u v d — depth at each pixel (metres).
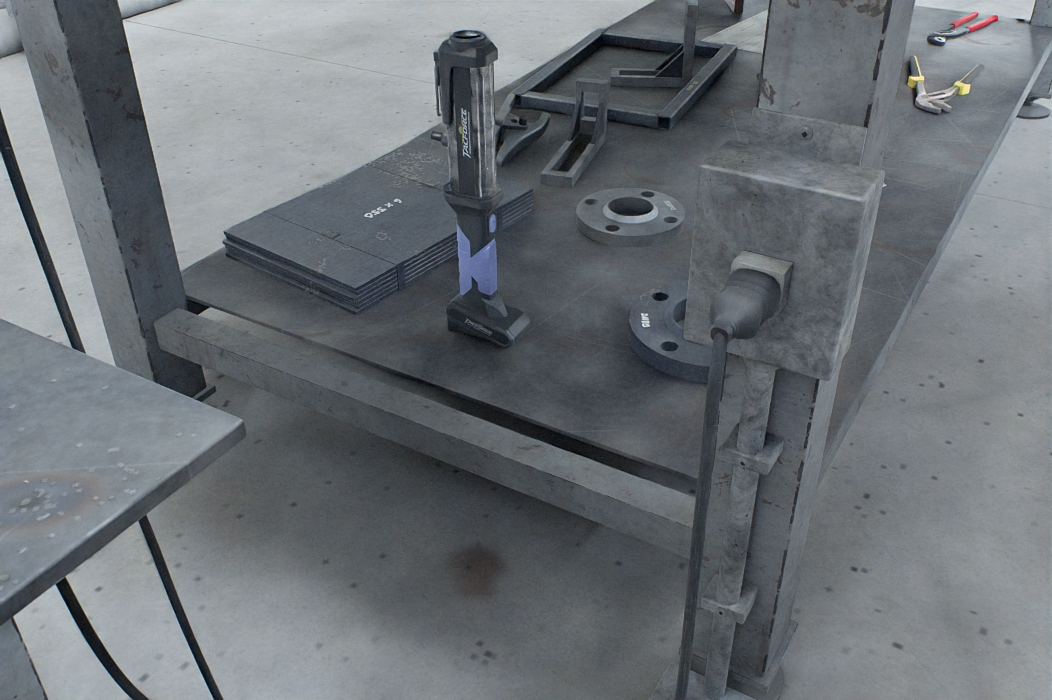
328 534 1.207
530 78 1.864
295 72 2.588
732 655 0.963
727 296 0.640
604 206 1.432
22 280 1.719
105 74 1.084
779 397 0.789
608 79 1.928
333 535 1.205
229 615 1.105
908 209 1.456
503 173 1.577
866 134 0.656
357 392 1.115
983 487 1.262
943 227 1.409
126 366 1.290
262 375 1.174
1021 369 1.470
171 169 2.094
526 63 2.626
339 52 2.719
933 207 1.461
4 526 0.447
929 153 1.620
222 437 0.499
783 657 0.985
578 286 1.287
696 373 1.107
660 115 1.703
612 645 1.065
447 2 3.110
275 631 1.086
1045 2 2.146
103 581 1.149
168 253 1.231
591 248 1.371
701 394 1.094
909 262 1.328
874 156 0.698
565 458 1.018
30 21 1.046
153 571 1.161
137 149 1.148
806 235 0.655
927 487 1.263
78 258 1.781
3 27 2.686
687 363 1.104
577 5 3.066
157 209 1.197
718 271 0.703
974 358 1.495
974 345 1.523
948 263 1.730
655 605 1.110
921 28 2.167
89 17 1.049
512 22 2.929
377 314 1.237
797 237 0.659
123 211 1.155
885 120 0.696
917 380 1.451
